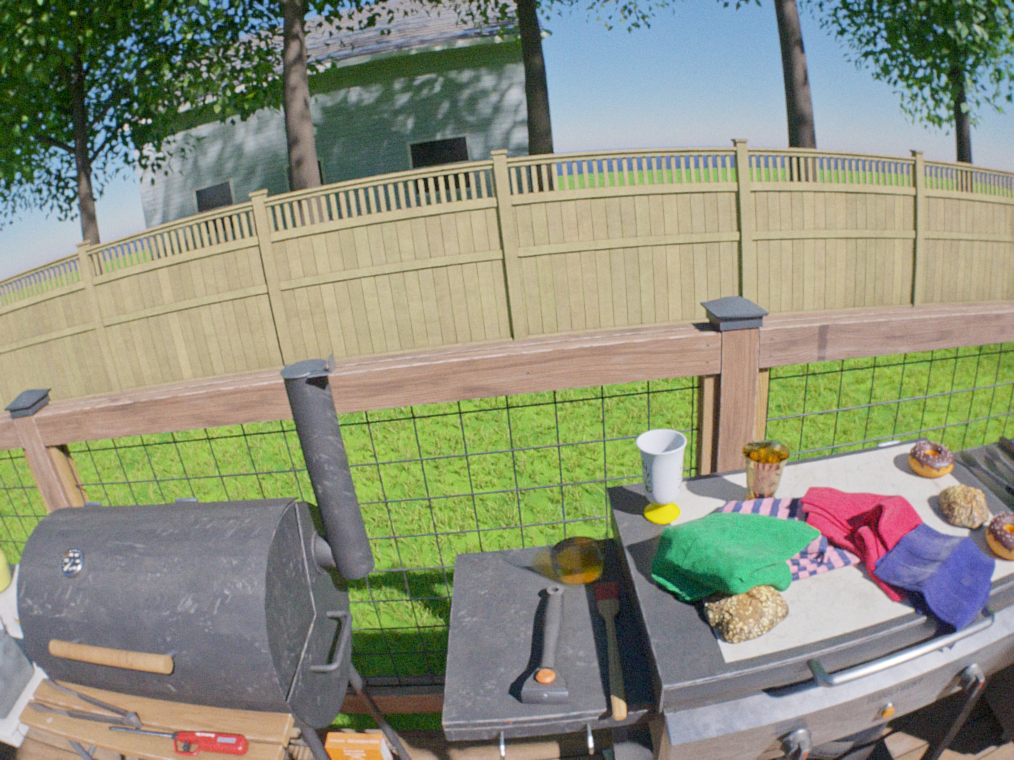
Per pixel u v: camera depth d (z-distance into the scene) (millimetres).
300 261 5670
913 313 1187
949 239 5408
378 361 1268
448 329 5948
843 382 4455
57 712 732
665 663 696
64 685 814
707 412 1273
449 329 5948
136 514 943
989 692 1150
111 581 821
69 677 827
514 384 1236
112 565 837
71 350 6004
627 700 745
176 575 821
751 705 686
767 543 790
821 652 651
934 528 768
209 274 5703
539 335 5945
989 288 5606
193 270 5681
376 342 5997
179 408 1260
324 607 1036
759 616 699
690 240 5556
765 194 5361
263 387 1240
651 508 996
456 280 5755
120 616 797
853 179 5235
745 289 5703
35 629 801
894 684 649
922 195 5195
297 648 879
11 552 3400
